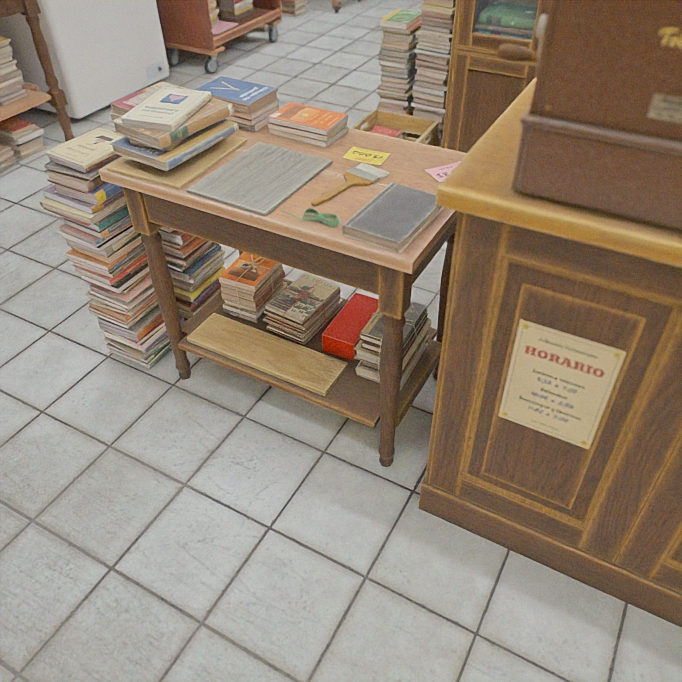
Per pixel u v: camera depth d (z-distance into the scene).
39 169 3.202
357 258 1.377
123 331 2.040
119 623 1.479
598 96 0.891
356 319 1.911
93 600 1.522
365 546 1.616
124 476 1.789
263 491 1.744
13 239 2.719
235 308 2.017
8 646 1.445
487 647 1.426
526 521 1.514
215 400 2.001
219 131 1.584
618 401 1.177
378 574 1.559
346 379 1.815
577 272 1.058
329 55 4.430
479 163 1.123
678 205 0.915
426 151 1.625
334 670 1.395
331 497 1.727
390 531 1.647
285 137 1.697
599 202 0.969
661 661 1.400
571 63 0.883
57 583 1.555
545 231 1.013
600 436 1.247
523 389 1.271
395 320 1.434
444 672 1.388
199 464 1.816
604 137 0.906
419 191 1.416
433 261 2.551
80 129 3.559
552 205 1.011
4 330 2.271
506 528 1.554
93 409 1.981
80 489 1.759
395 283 1.354
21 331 2.266
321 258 1.430
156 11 3.808
